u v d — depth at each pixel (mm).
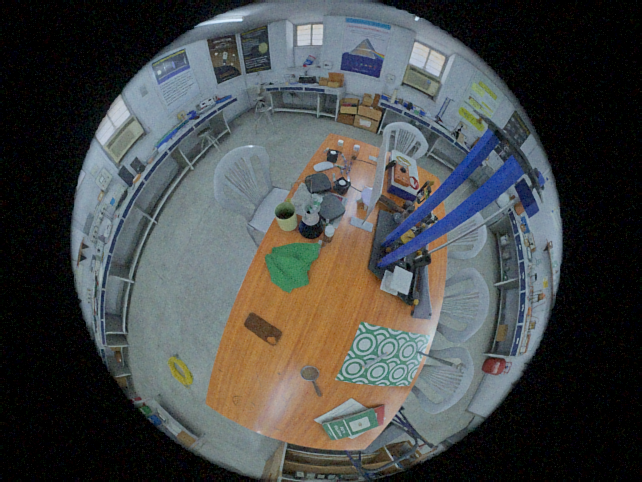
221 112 1692
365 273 579
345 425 284
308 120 2320
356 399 372
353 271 581
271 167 1779
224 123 1951
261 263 580
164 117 928
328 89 1683
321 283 561
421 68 906
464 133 1400
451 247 1460
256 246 1394
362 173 774
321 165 755
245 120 2417
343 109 2052
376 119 1959
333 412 341
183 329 1010
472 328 410
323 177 715
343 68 1432
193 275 1245
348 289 555
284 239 620
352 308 529
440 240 645
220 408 290
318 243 600
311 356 456
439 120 1472
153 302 1046
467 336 403
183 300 1133
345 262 593
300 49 1234
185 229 1433
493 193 103
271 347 462
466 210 164
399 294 519
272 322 500
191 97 1136
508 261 1194
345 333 493
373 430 268
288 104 2499
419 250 570
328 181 706
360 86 1712
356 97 1974
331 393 389
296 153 1891
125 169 638
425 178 813
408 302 507
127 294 883
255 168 1775
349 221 659
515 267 965
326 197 670
